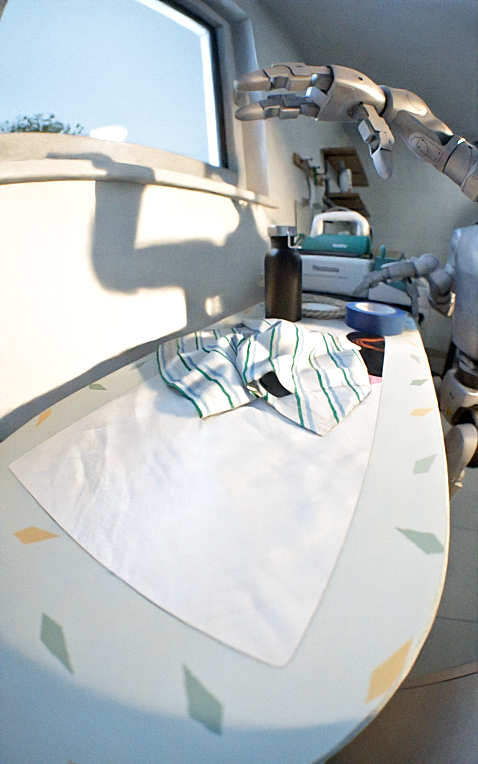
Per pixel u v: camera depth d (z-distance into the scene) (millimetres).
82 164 295
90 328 422
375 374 301
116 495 169
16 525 138
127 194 405
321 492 162
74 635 81
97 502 163
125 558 126
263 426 232
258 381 291
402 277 522
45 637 75
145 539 139
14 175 222
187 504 163
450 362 1729
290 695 57
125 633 87
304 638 82
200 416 244
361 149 1906
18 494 163
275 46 615
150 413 261
